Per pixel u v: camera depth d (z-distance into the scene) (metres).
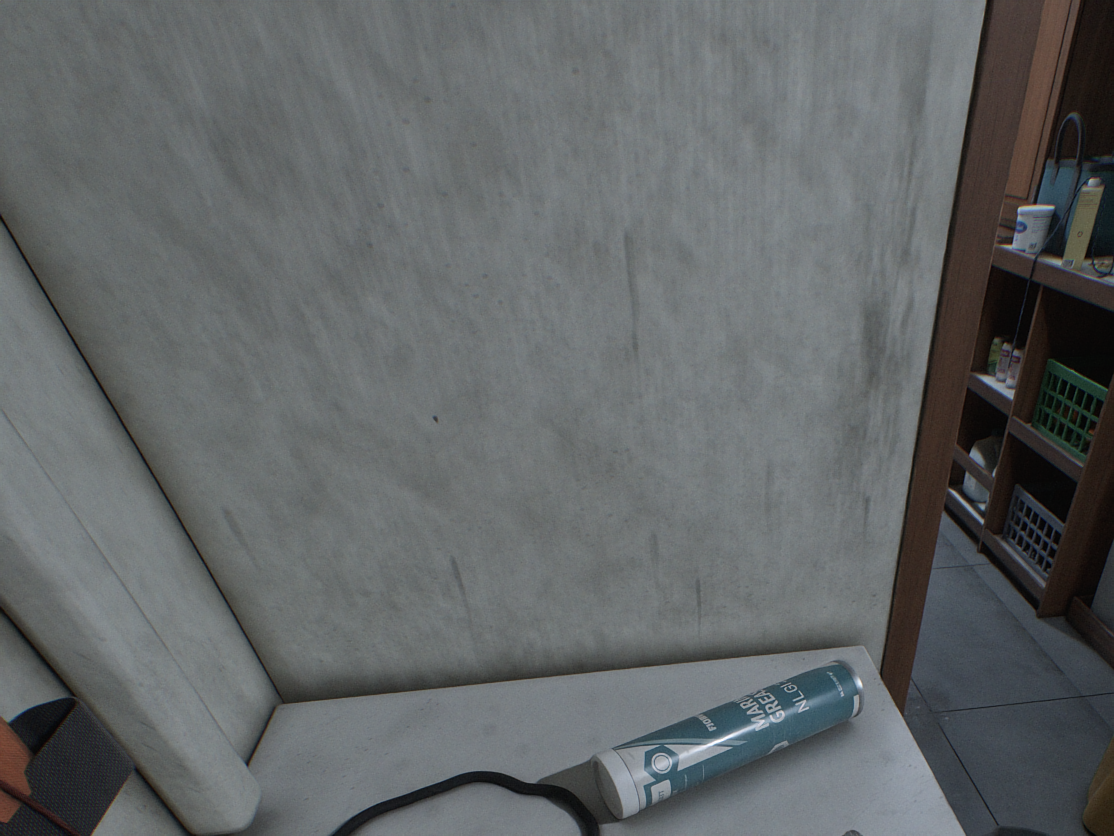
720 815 0.574
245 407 0.535
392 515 0.603
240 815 0.537
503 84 0.443
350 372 0.530
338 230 0.476
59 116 0.426
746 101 0.464
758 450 0.613
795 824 0.566
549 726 0.658
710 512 0.644
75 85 0.419
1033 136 2.442
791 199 0.500
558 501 0.616
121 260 0.472
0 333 0.439
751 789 0.595
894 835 0.556
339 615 0.656
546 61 0.439
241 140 0.443
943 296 0.552
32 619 0.411
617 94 0.453
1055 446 2.218
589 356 0.546
